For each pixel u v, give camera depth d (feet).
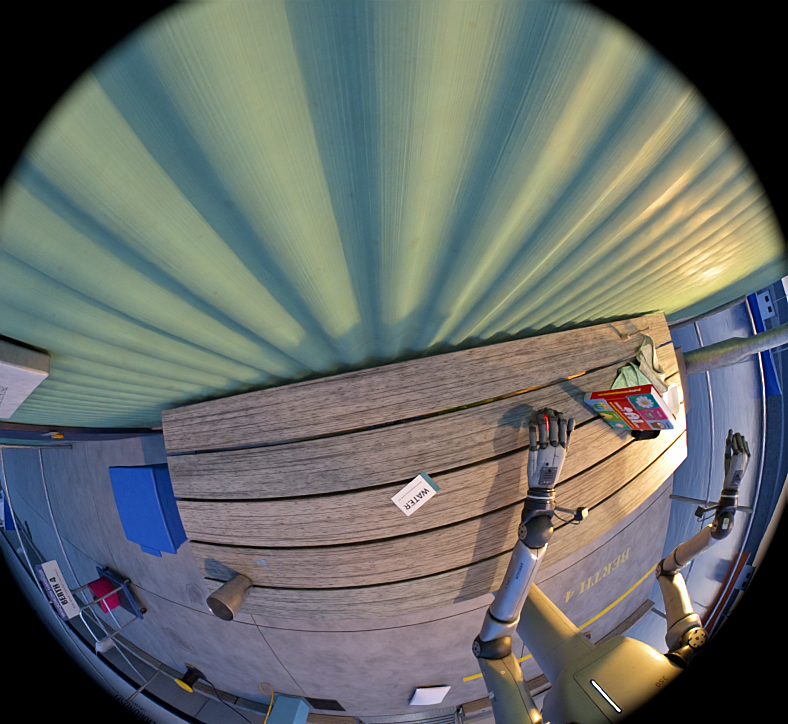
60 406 0.770
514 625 0.912
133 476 1.940
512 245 0.628
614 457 1.485
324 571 1.384
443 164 0.329
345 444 1.553
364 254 0.575
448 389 1.610
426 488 1.493
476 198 0.416
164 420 1.572
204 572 1.332
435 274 0.754
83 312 0.331
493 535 1.422
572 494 1.451
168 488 2.193
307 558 1.403
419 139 0.254
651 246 0.536
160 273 0.386
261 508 1.468
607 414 1.442
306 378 1.934
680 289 1.072
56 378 0.466
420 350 1.674
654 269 0.693
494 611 1.030
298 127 0.222
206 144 0.172
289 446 1.550
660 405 0.913
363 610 1.314
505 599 1.022
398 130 0.231
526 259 0.664
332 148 0.277
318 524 1.454
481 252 0.580
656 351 1.653
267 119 0.184
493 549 1.400
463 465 1.610
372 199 0.385
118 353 0.623
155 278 0.412
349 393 1.610
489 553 1.395
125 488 1.901
